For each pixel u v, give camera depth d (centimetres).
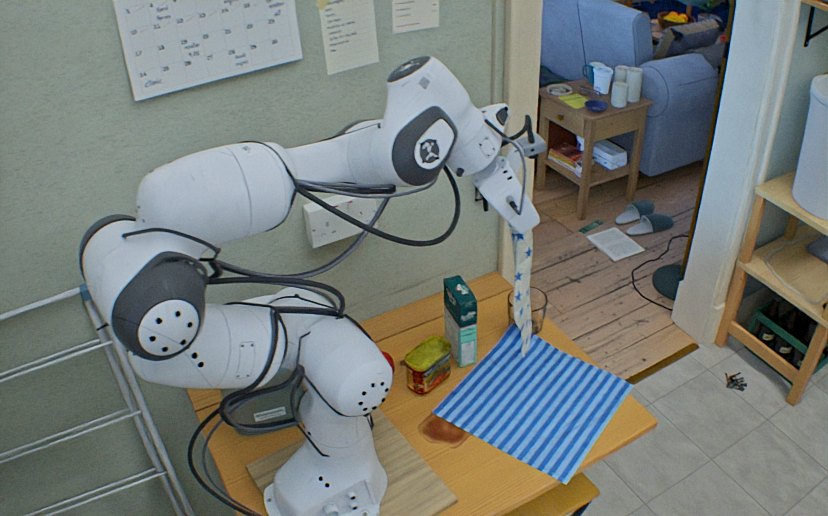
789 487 197.7
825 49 202.4
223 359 81.5
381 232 82.3
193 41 106.0
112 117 105.8
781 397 229.5
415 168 88.3
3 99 94.4
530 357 146.3
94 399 131.0
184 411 144.8
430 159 89.1
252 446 128.3
